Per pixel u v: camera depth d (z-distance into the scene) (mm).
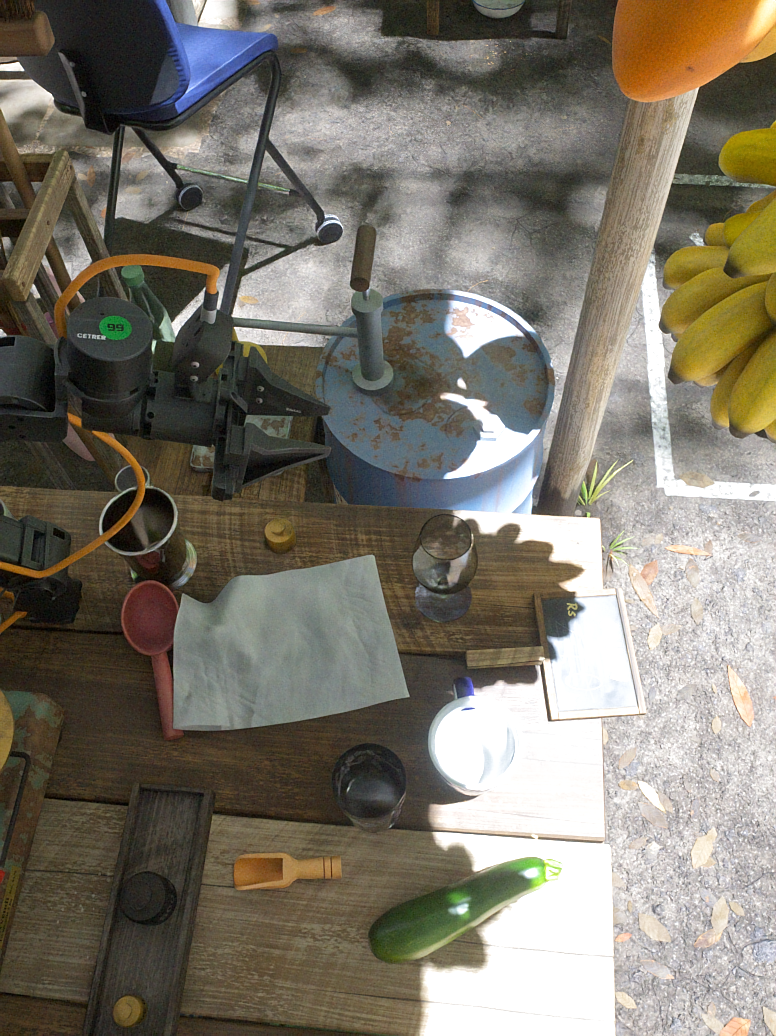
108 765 936
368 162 2623
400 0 3053
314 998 821
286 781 923
